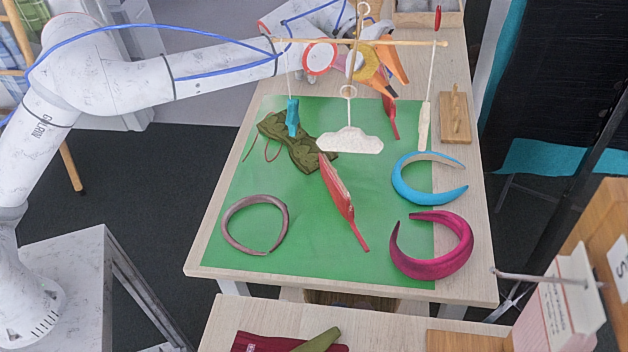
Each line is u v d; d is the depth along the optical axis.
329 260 0.859
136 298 1.260
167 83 0.728
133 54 2.660
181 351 1.534
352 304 1.516
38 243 1.045
